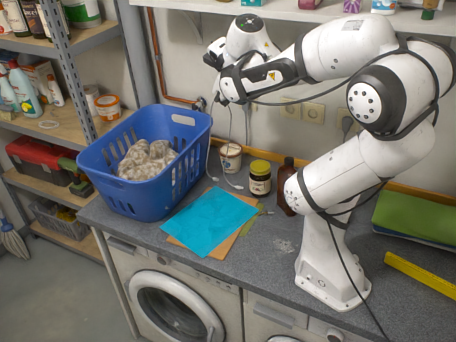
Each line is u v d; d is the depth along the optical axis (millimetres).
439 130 1257
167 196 1302
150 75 1652
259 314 1206
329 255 1029
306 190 857
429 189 1393
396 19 952
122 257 1548
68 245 2367
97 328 2024
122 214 1365
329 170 836
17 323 2071
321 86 1363
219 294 1353
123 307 1800
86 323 2050
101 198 1452
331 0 1117
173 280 1424
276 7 1089
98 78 1887
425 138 670
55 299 2178
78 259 2402
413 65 615
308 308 1051
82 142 1681
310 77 770
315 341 1199
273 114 1525
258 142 1642
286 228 1283
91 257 2299
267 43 932
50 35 1410
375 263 1152
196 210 1366
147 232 1301
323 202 866
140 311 1662
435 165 1331
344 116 1376
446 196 1314
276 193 1424
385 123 622
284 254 1197
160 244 1255
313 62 749
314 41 737
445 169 1322
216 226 1299
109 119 1796
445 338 961
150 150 1469
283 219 1317
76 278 2287
